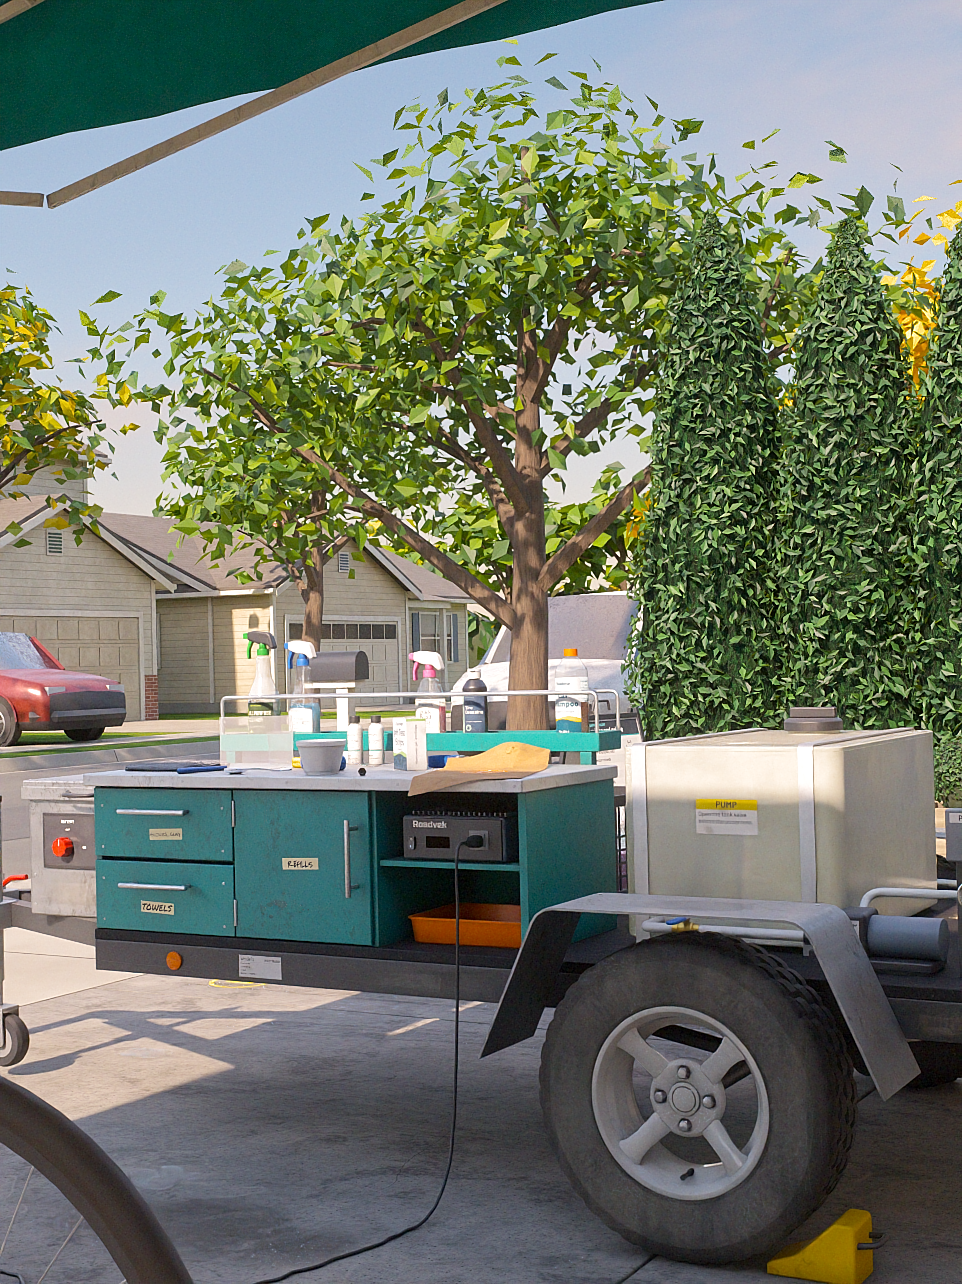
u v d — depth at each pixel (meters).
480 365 13.548
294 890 3.975
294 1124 4.382
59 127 2.462
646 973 3.325
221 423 14.775
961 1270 3.245
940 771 8.003
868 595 9.983
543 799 3.765
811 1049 3.175
